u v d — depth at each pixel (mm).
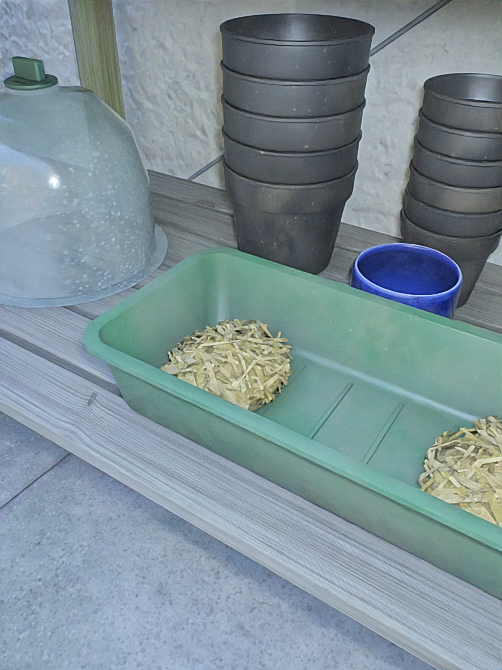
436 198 485
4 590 542
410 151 659
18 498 632
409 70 616
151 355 468
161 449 416
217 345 445
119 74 783
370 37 482
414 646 314
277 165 510
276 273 480
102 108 782
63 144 974
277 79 473
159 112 828
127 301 441
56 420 438
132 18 773
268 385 433
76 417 441
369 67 504
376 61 630
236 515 372
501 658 303
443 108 449
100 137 812
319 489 358
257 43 458
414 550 341
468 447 373
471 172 461
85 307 558
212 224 700
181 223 702
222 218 713
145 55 792
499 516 330
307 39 562
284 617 523
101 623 518
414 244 503
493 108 430
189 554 572
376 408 445
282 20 553
